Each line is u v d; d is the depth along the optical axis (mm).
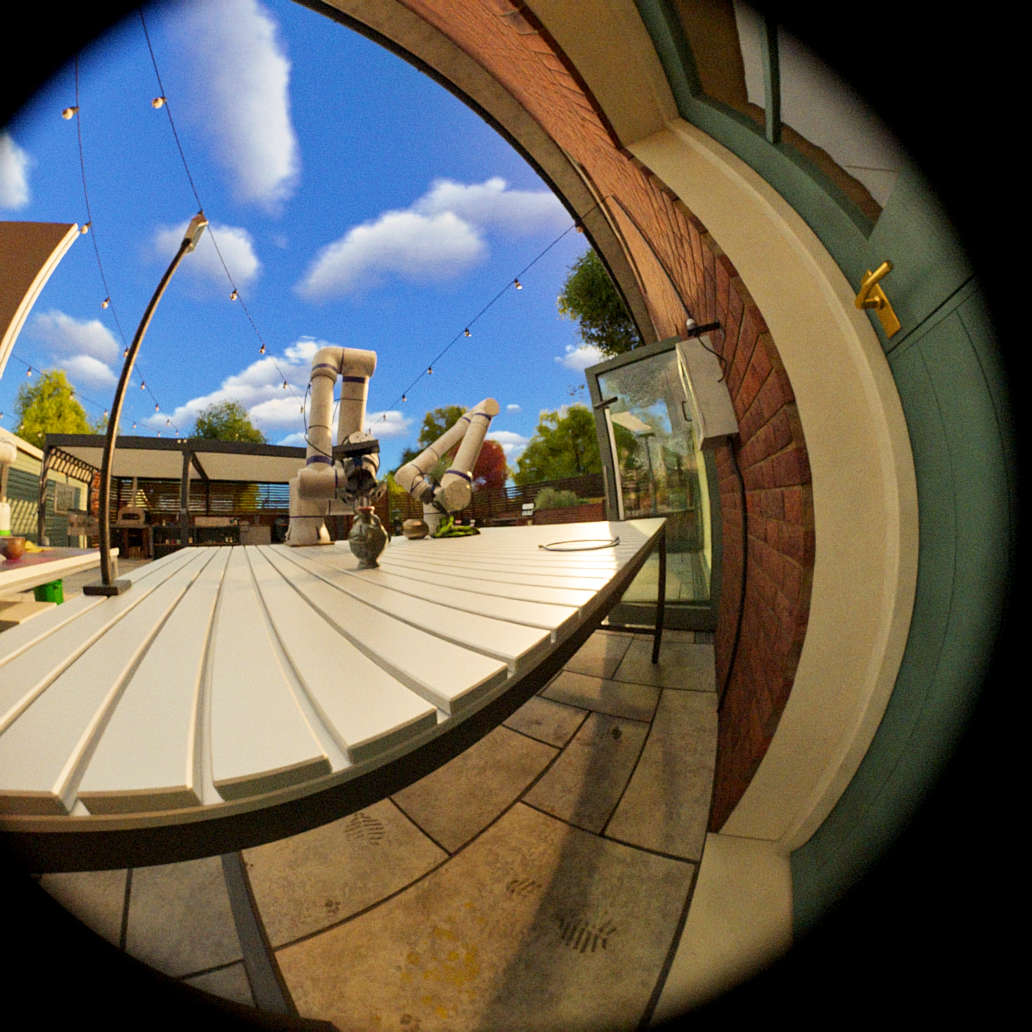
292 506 1079
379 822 416
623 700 875
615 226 1479
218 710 76
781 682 194
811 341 171
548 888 172
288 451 5004
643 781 418
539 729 832
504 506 12178
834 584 154
